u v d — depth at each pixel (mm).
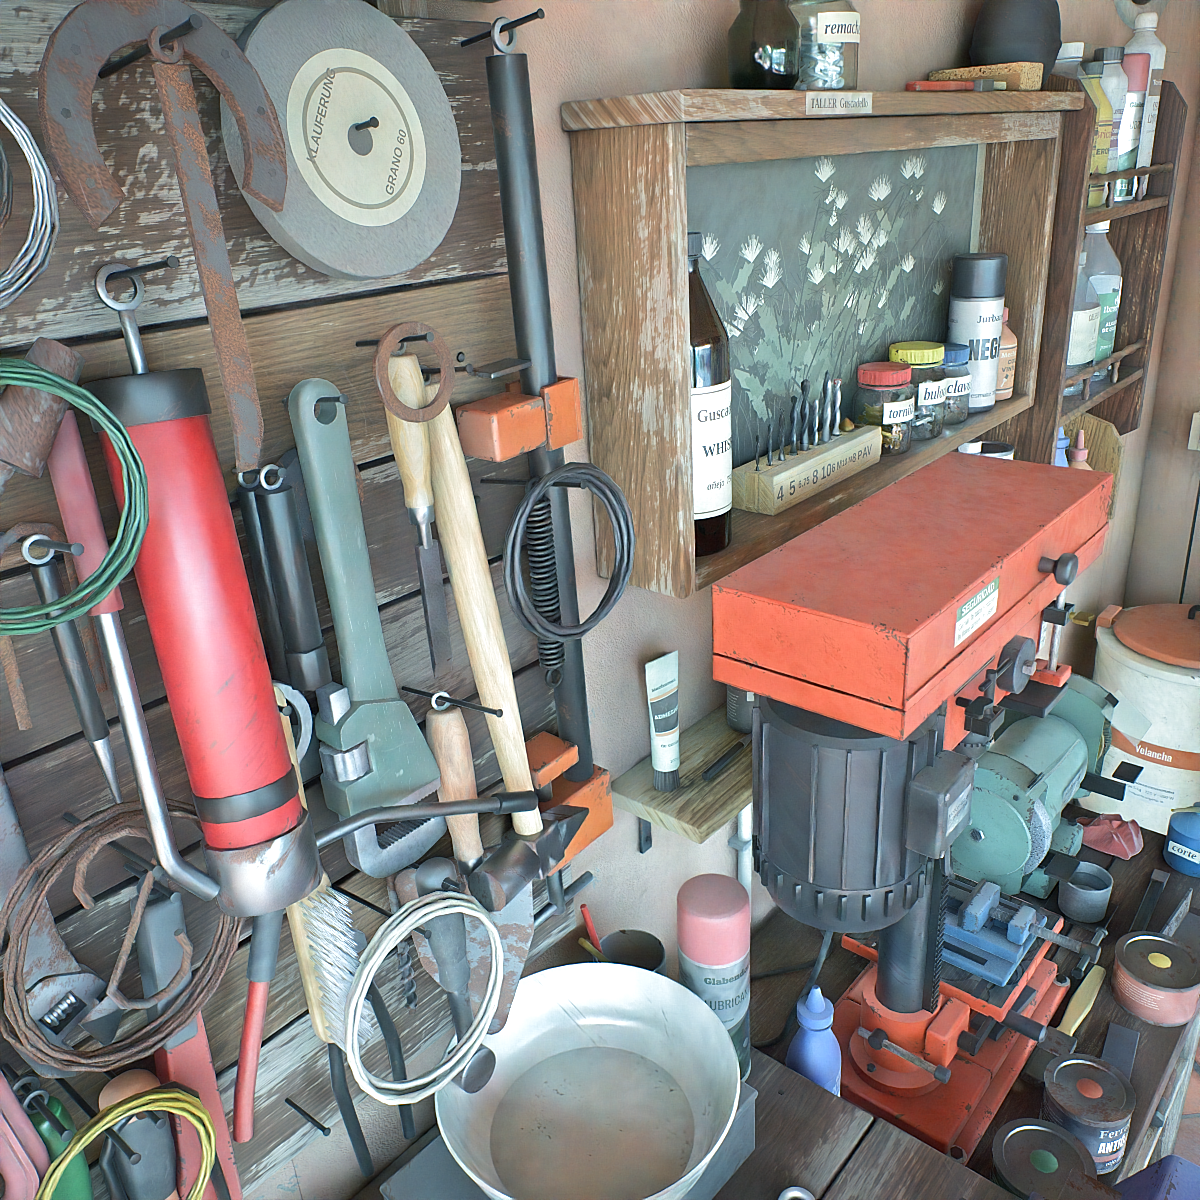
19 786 552
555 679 823
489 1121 832
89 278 521
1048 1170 918
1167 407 2284
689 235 820
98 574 463
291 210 553
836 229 1099
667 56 857
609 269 807
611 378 843
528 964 932
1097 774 1474
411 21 629
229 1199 646
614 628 974
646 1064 877
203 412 526
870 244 1161
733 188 947
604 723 995
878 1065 1062
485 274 760
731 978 890
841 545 814
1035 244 1333
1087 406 1534
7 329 498
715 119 740
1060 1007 1184
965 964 1074
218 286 500
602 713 989
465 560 699
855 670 698
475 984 808
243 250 580
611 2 796
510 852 741
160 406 506
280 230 555
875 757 739
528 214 670
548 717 877
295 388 590
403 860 712
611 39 804
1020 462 990
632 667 1010
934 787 739
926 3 1158
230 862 555
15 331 501
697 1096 836
